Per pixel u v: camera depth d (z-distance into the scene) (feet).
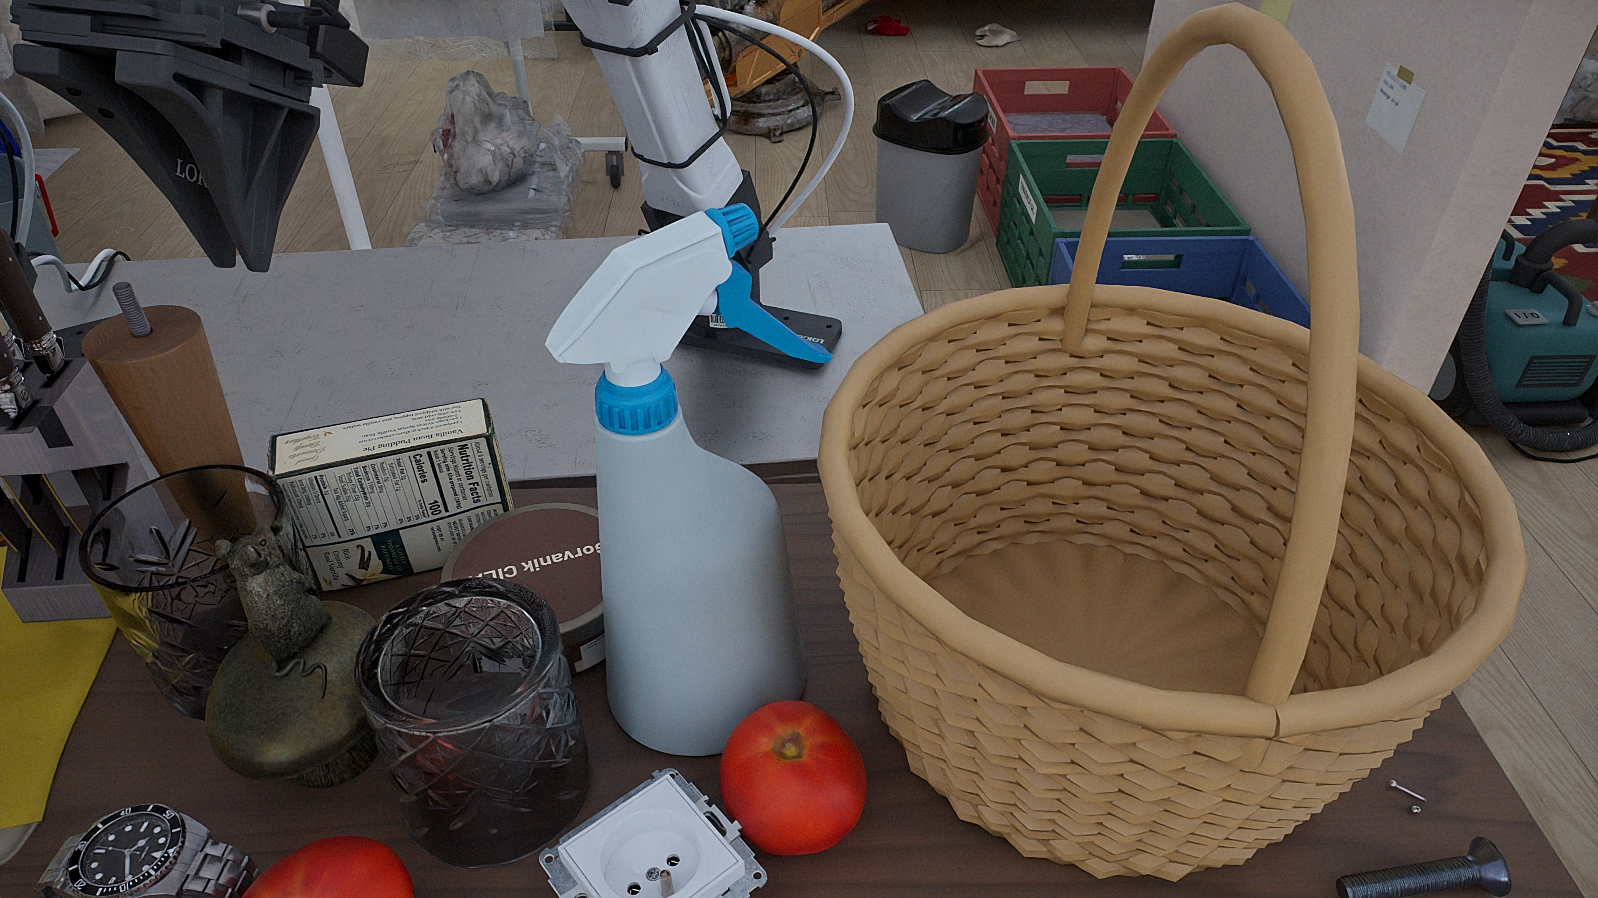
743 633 1.540
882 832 1.563
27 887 1.491
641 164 2.621
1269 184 6.990
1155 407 1.890
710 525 1.438
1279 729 1.118
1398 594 1.573
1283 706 1.123
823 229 3.626
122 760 1.652
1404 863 1.531
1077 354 1.860
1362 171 5.900
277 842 1.545
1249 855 1.485
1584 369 6.426
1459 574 1.420
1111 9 13.645
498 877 1.505
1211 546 1.919
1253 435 1.811
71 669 1.784
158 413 1.640
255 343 3.054
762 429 2.755
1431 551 1.509
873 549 1.306
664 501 1.400
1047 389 1.906
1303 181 1.004
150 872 1.328
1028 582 1.929
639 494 1.390
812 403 2.845
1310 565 1.031
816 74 11.740
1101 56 12.253
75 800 1.597
